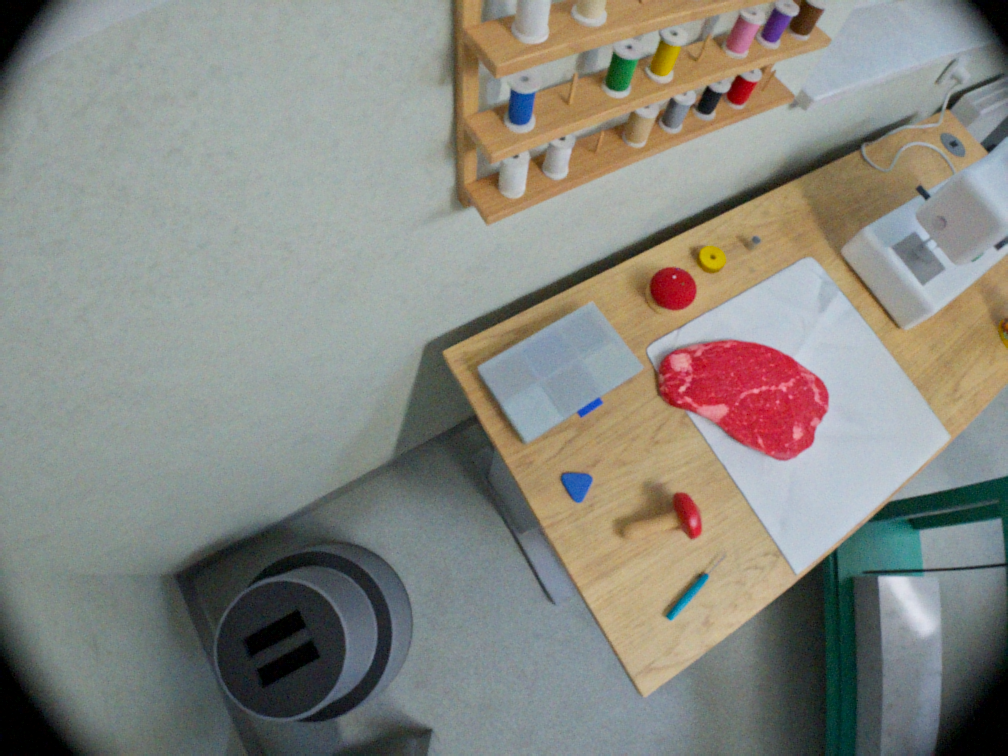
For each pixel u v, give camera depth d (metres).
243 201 0.398
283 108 0.347
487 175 0.539
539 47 0.346
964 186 0.639
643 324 0.815
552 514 0.696
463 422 1.419
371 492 1.408
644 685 0.624
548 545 1.392
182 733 0.908
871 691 1.107
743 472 0.736
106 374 0.476
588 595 0.661
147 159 0.320
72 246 0.339
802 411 0.759
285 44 0.307
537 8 0.323
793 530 0.709
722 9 0.394
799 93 0.739
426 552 1.362
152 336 0.470
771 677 1.298
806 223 0.920
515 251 0.719
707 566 0.685
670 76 0.463
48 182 0.289
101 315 0.410
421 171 0.481
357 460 1.204
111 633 0.878
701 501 0.717
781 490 0.730
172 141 0.320
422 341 0.816
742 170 0.901
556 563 1.340
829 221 0.928
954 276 0.802
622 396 0.767
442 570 1.348
